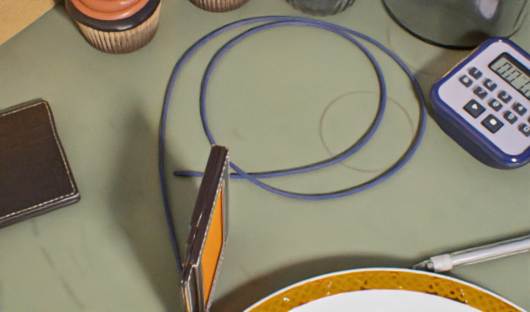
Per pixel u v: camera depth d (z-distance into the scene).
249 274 0.511
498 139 0.539
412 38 0.604
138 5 0.557
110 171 0.543
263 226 0.527
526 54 0.571
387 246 0.523
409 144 0.560
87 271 0.508
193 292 0.426
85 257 0.513
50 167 0.531
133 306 0.498
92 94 0.571
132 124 0.561
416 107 0.575
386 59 0.594
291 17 0.606
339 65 0.590
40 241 0.517
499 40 0.577
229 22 0.606
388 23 0.610
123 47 0.579
